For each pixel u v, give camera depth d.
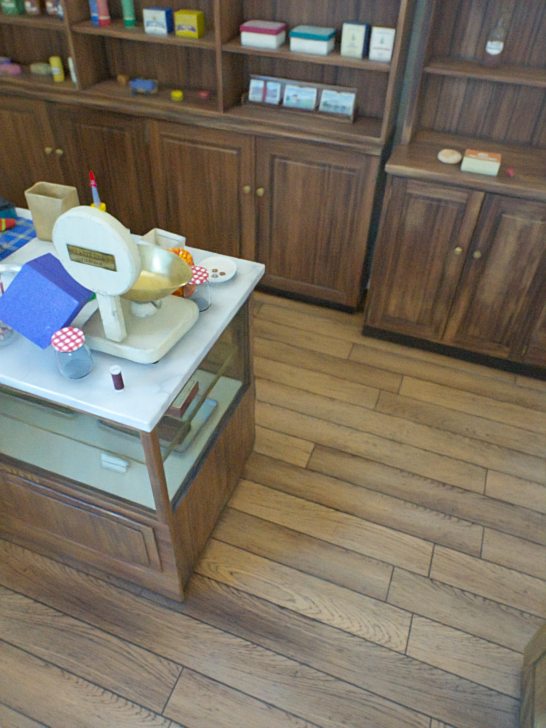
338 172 2.385
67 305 1.175
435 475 2.155
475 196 2.118
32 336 1.192
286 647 1.673
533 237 2.138
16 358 1.274
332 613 1.751
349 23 2.135
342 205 2.475
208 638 1.687
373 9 2.209
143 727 1.511
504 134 2.317
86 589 1.790
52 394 1.202
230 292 1.486
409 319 2.590
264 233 2.716
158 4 2.498
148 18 2.374
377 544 1.932
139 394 1.198
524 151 2.265
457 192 2.133
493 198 2.098
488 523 2.003
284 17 2.345
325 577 1.839
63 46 2.796
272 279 2.876
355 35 2.137
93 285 1.143
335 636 1.700
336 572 1.852
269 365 2.599
